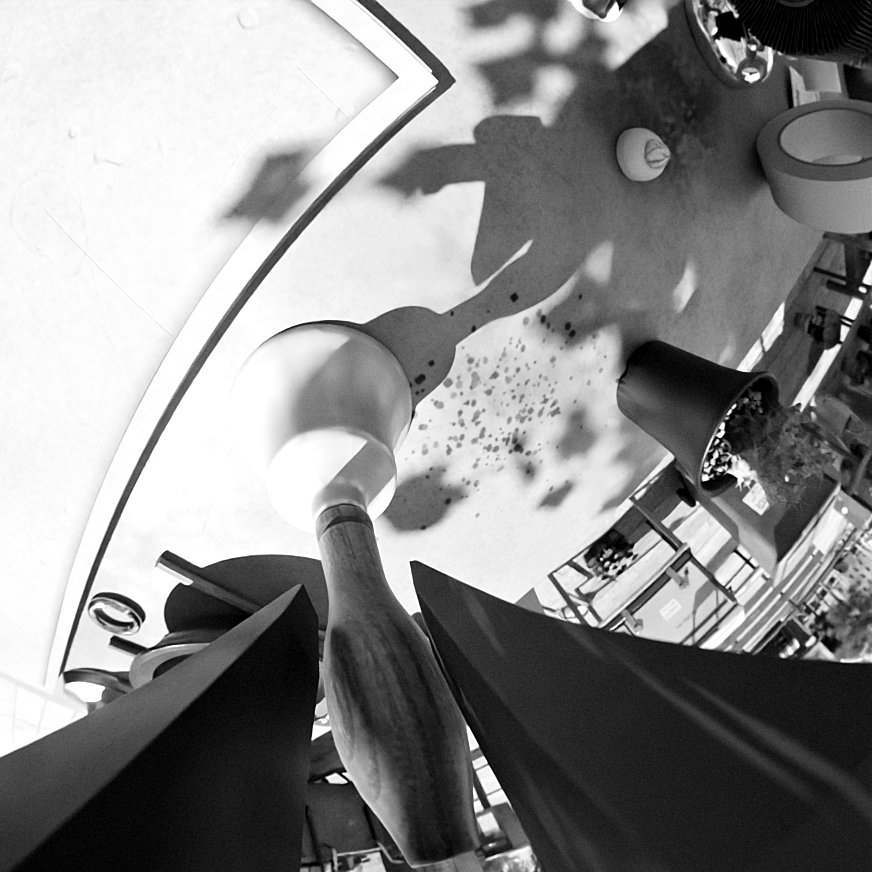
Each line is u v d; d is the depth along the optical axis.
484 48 0.117
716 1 0.102
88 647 0.183
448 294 0.164
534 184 0.152
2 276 0.080
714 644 1.299
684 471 1.764
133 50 0.067
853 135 0.125
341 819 1.825
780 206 0.176
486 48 0.117
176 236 0.103
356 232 0.140
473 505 0.227
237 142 0.097
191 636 0.167
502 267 0.166
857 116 0.111
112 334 0.108
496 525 0.242
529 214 0.158
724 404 0.149
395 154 0.130
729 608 1.232
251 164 0.102
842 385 1.662
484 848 2.498
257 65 0.086
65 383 0.106
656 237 0.184
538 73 0.127
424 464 0.201
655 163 0.143
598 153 0.153
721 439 0.169
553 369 0.201
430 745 0.050
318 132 0.104
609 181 0.161
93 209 0.087
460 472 0.211
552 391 0.207
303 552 0.202
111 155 0.082
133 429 0.126
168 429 0.148
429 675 0.063
